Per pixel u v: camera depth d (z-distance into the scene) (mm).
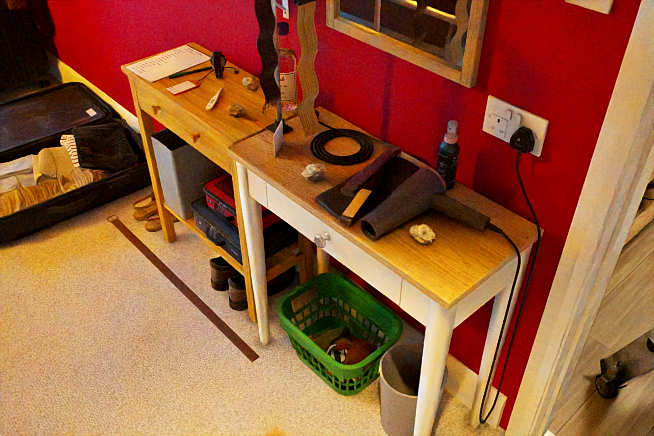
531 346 1590
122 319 2165
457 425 1845
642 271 2342
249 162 1557
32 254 2422
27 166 2654
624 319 2160
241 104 1756
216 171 2250
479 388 1726
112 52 2820
